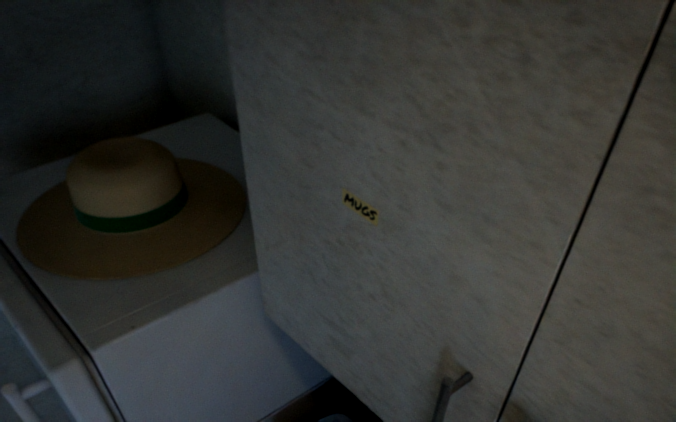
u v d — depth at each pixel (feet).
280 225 2.263
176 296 2.724
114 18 3.924
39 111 3.974
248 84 1.914
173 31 3.966
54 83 3.928
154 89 4.408
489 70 1.190
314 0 1.474
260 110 1.941
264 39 1.720
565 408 1.546
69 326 2.593
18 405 2.525
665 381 1.254
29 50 3.713
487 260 1.482
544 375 1.542
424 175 1.497
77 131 4.225
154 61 4.278
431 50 1.275
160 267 2.839
